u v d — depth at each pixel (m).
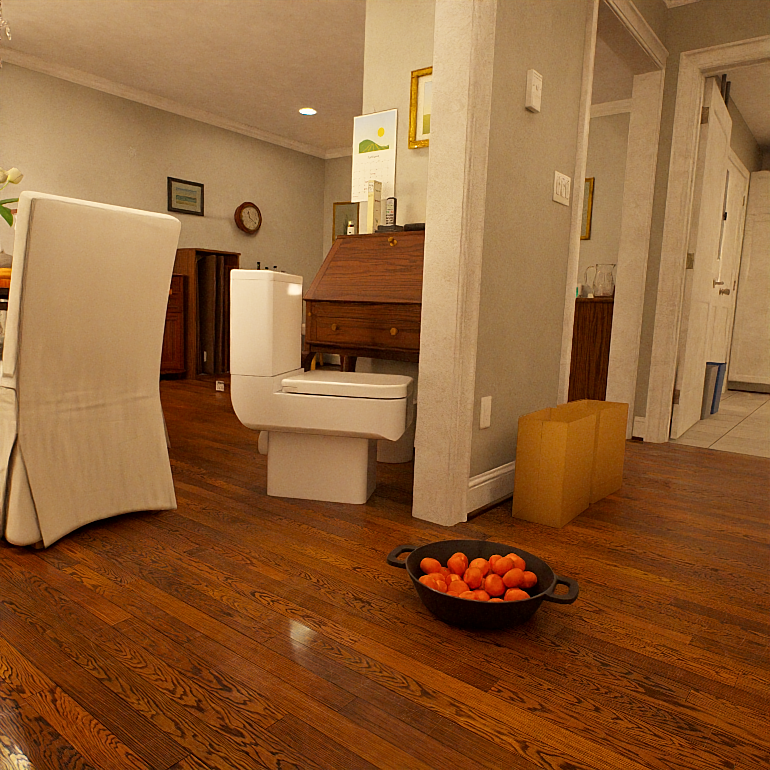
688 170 3.334
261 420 2.212
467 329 1.996
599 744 1.040
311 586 1.579
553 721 1.094
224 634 1.337
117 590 1.518
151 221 1.832
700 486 2.657
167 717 1.066
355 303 2.967
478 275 1.992
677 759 1.012
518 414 2.408
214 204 6.002
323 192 7.153
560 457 2.047
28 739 1.001
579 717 1.108
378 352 2.692
